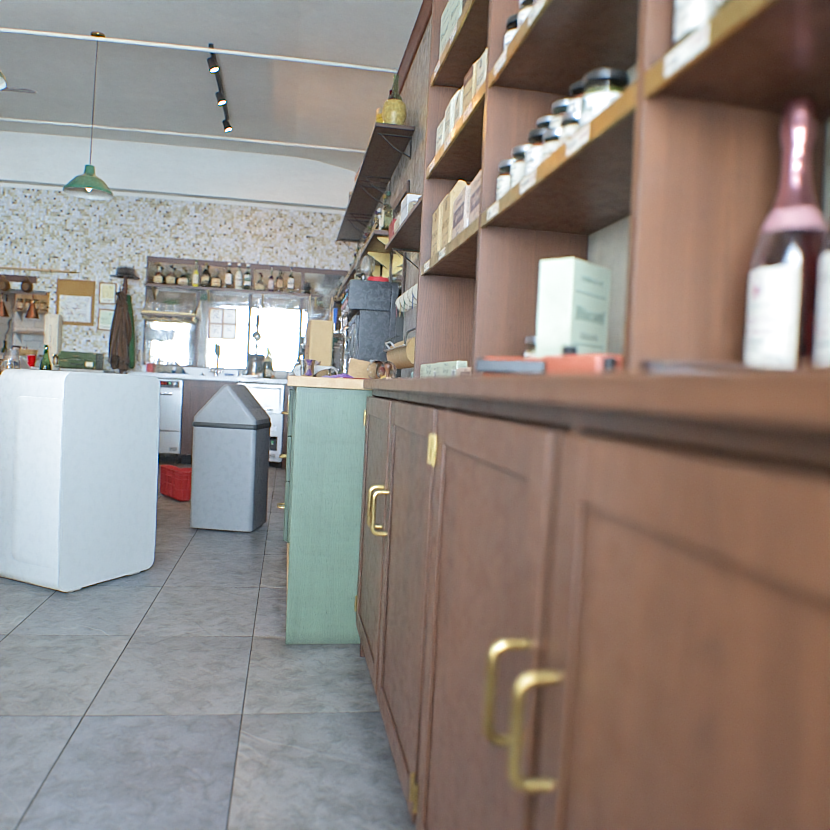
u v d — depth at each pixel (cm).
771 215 79.7
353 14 456.5
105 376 291.7
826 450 35.5
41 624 244.9
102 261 754.8
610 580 55.4
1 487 287.8
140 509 314.0
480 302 159.4
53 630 240.0
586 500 59.4
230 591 298.0
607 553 56.1
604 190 126.8
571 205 138.2
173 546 371.0
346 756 169.3
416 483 139.1
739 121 87.2
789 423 34.2
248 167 763.4
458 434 104.8
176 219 766.2
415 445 142.0
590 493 58.7
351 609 244.2
